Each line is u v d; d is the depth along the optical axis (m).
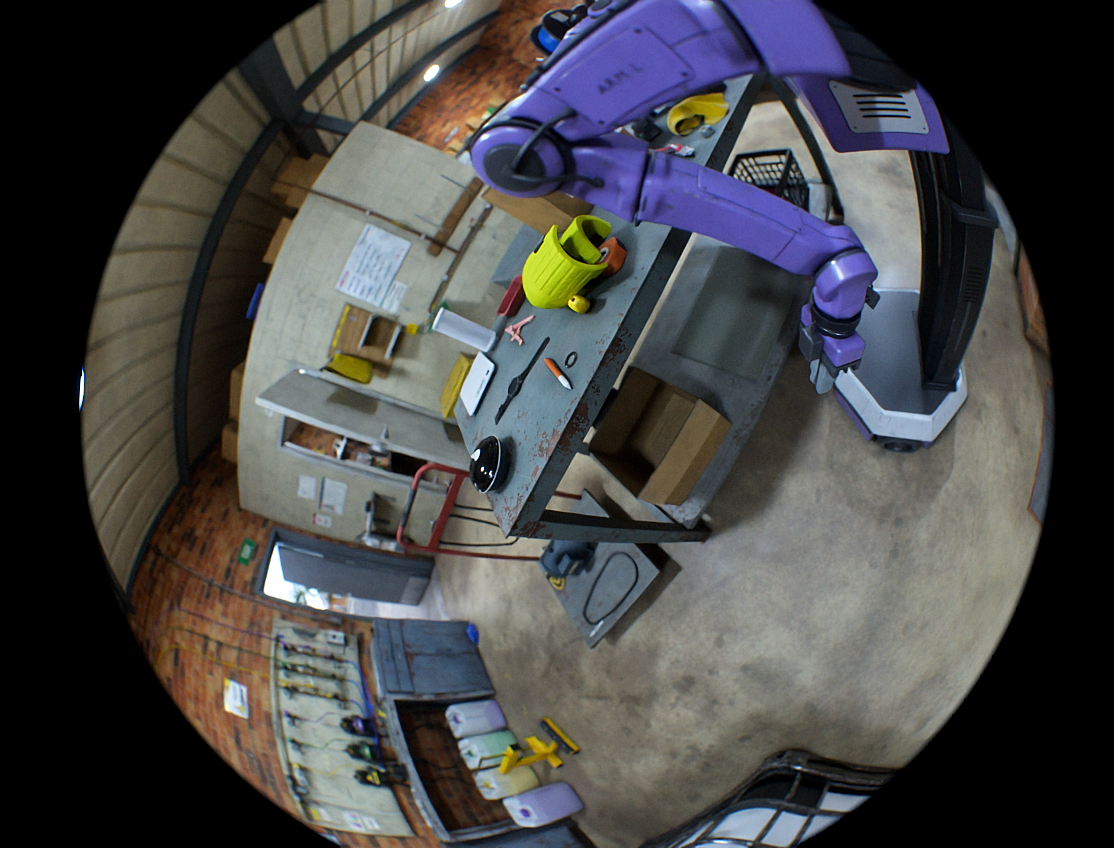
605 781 0.741
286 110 0.618
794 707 0.472
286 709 0.648
